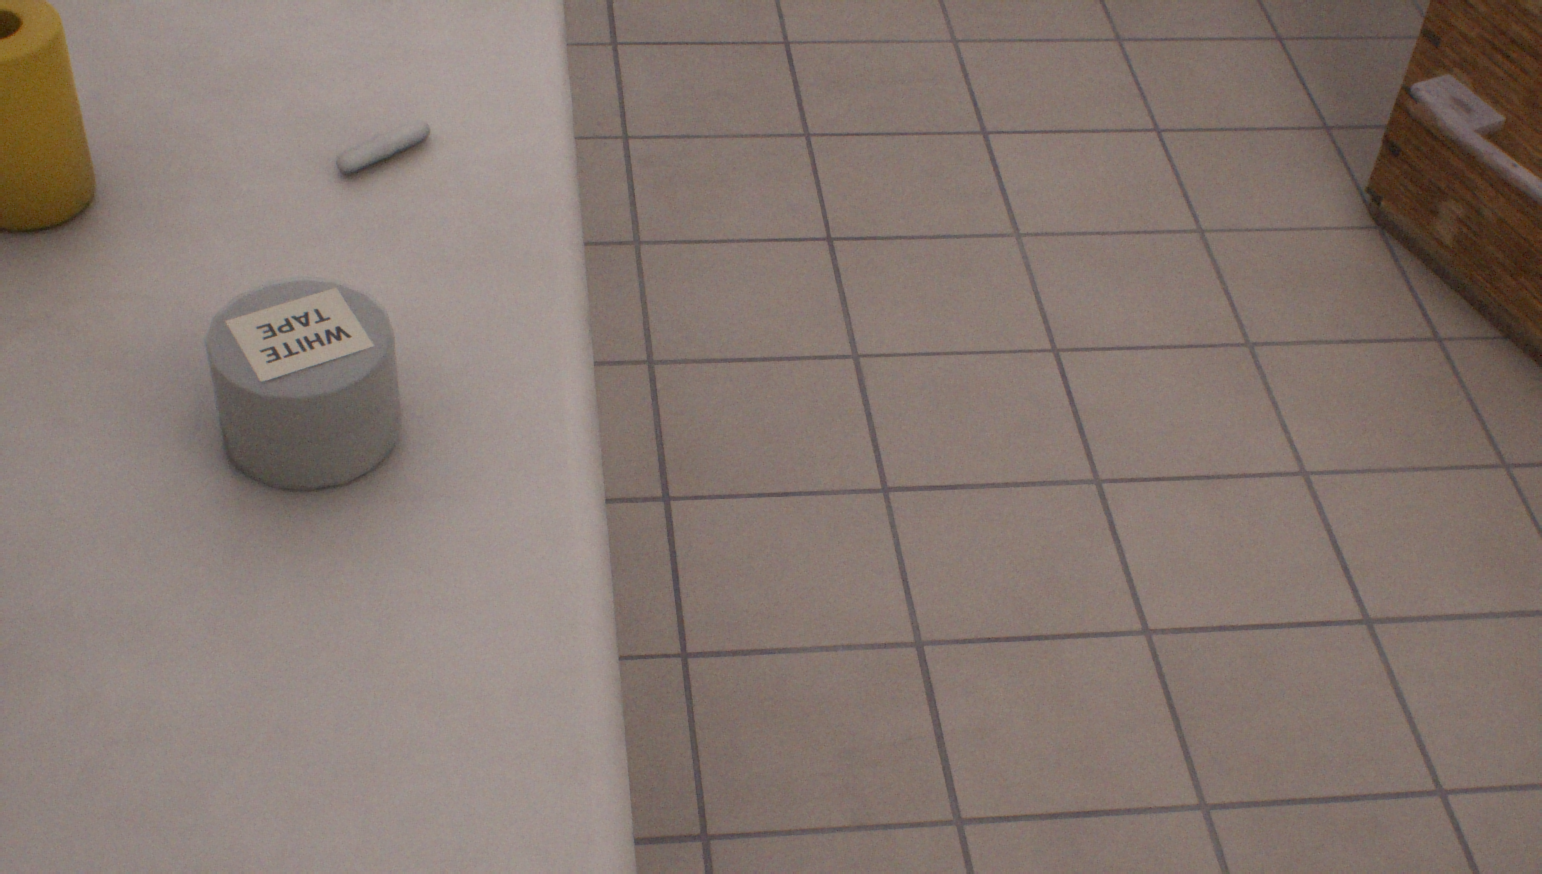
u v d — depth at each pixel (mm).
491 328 659
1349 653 1775
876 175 2226
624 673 1701
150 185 700
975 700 1708
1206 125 2341
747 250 2117
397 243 687
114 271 666
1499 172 1962
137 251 674
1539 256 2029
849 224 2160
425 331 656
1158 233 2190
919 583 1799
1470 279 2125
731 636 1739
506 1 798
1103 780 1657
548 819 524
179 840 512
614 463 1878
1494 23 1991
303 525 592
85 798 519
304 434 584
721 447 1904
